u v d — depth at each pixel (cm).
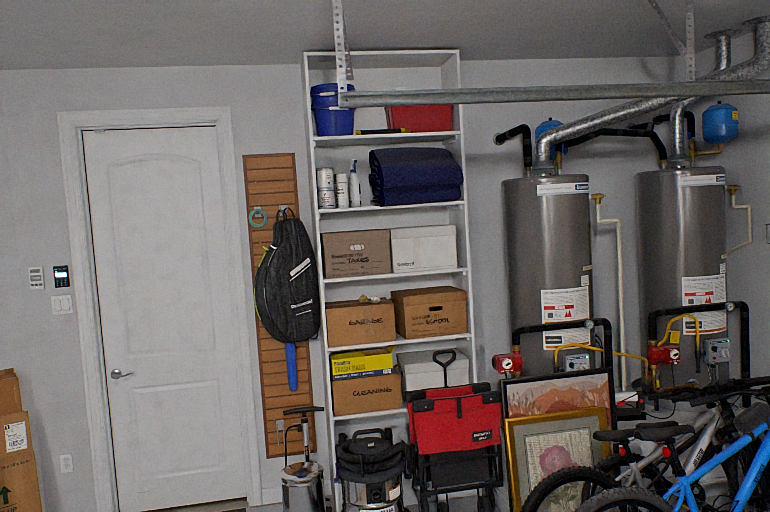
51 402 375.7
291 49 355.4
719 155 417.3
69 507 381.3
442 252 378.7
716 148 419.6
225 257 398.5
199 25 301.8
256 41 335.0
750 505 310.5
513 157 419.7
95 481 381.3
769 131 374.4
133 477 396.4
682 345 388.4
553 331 368.3
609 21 339.7
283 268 365.0
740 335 410.8
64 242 371.6
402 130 372.2
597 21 338.2
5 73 360.3
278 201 391.1
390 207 370.0
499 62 413.9
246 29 312.8
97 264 384.7
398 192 361.1
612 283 438.7
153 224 389.5
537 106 420.6
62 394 376.6
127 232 387.0
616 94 236.5
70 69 366.4
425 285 413.2
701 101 430.5
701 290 383.1
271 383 397.2
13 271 365.9
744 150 395.1
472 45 372.1
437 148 386.4
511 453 340.0
